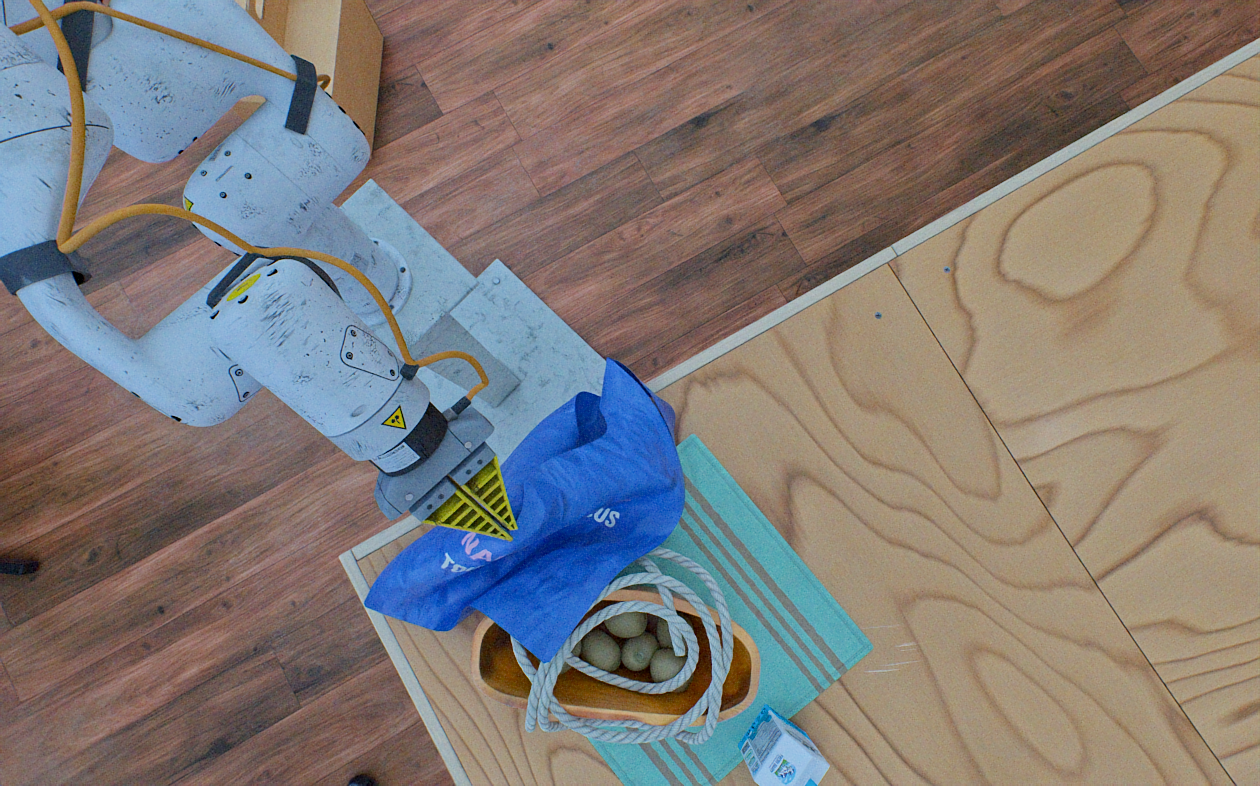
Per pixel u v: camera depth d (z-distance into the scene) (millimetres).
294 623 1715
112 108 496
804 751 664
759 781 669
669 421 745
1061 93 1935
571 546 684
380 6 1940
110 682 1691
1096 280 833
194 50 503
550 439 700
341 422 420
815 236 1870
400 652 764
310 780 1667
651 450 696
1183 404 814
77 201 367
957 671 770
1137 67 1948
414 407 446
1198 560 790
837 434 803
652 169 1888
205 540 1739
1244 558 791
